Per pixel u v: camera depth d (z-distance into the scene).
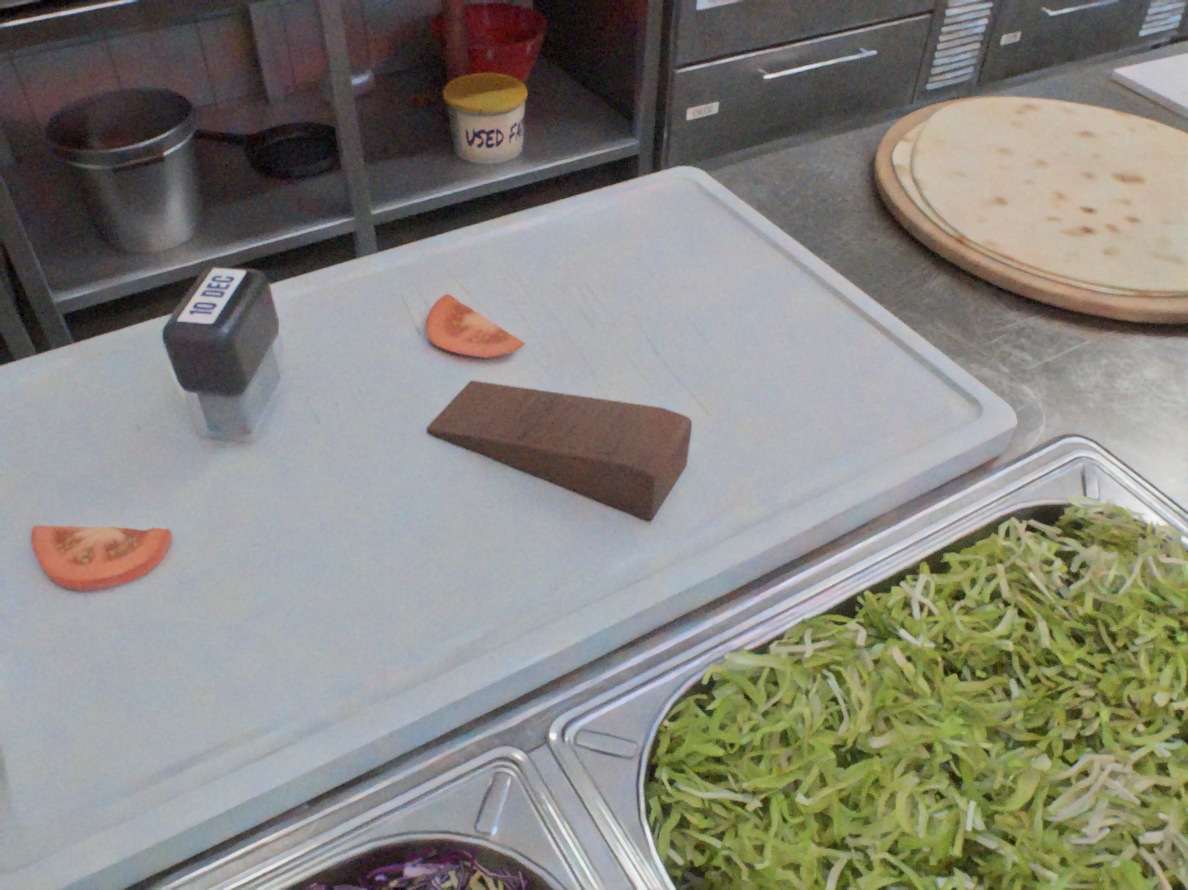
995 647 0.401
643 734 0.376
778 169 0.700
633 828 0.349
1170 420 0.514
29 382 0.493
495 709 0.383
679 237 0.595
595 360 0.508
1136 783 0.356
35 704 0.357
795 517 0.433
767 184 0.684
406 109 2.292
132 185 1.721
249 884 0.329
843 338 0.526
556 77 2.435
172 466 0.447
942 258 0.621
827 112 2.399
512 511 0.432
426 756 0.367
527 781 0.360
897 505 0.462
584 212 0.620
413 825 0.348
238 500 0.433
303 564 0.408
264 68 2.241
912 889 0.334
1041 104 0.751
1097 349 0.557
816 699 0.381
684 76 2.102
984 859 0.342
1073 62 2.826
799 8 2.145
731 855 0.338
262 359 0.449
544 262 0.572
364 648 0.379
